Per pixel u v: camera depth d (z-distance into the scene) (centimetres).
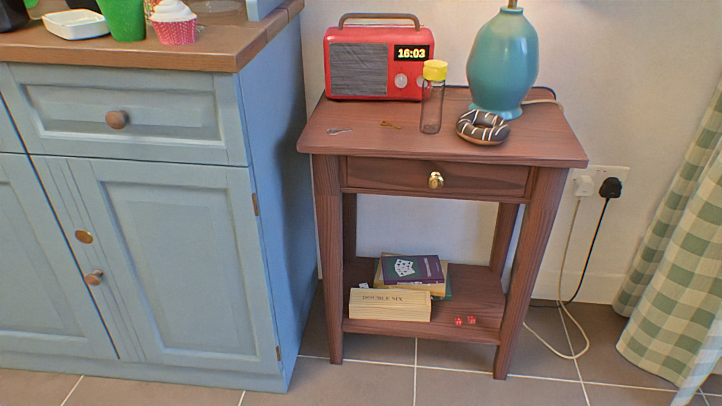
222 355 118.1
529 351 137.8
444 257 151.4
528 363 134.3
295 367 132.5
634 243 141.0
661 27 107.7
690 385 115.4
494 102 98.6
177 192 91.4
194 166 86.9
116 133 85.6
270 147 97.4
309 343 139.5
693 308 113.9
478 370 132.2
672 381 126.0
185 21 73.8
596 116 120.7
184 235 96.7
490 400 124.6
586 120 121.5
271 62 94.4
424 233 146.9
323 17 113.9
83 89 81.4
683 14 105.8
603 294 151.2
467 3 108.9
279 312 113.0
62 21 82.3
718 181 98.3
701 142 112.2
